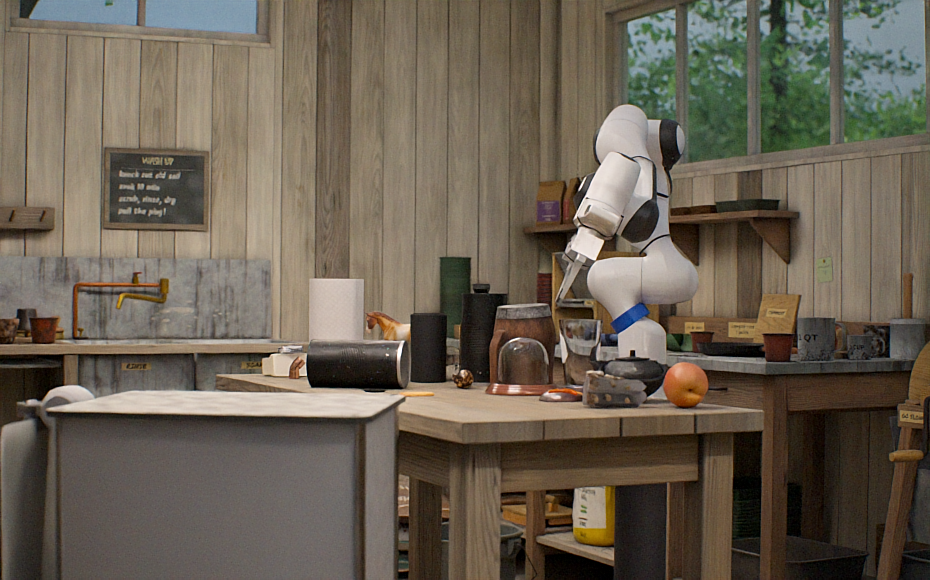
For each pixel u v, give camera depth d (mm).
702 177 5375
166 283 5537
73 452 2062
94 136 5541
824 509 4729
